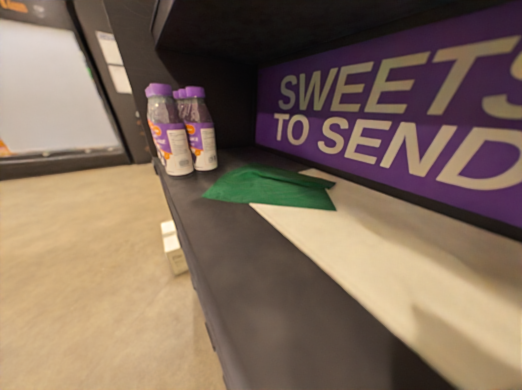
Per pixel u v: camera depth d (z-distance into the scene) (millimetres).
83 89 2268
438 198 297
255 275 178
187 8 262
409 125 302
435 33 250
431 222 271
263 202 311
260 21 295
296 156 565
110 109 2694
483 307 154
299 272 183
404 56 284
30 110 2108
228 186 370
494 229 257
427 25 255
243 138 729
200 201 312
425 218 281
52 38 1951
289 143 568
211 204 304
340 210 296
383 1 231
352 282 173
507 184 234
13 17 1754
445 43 245
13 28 1792
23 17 1784
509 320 145
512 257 209
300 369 115
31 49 1910
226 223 256
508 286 174
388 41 295
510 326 141
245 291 162
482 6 216
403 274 183
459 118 253
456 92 249
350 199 334
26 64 1938
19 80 1962
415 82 281
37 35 1889
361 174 397
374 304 154
